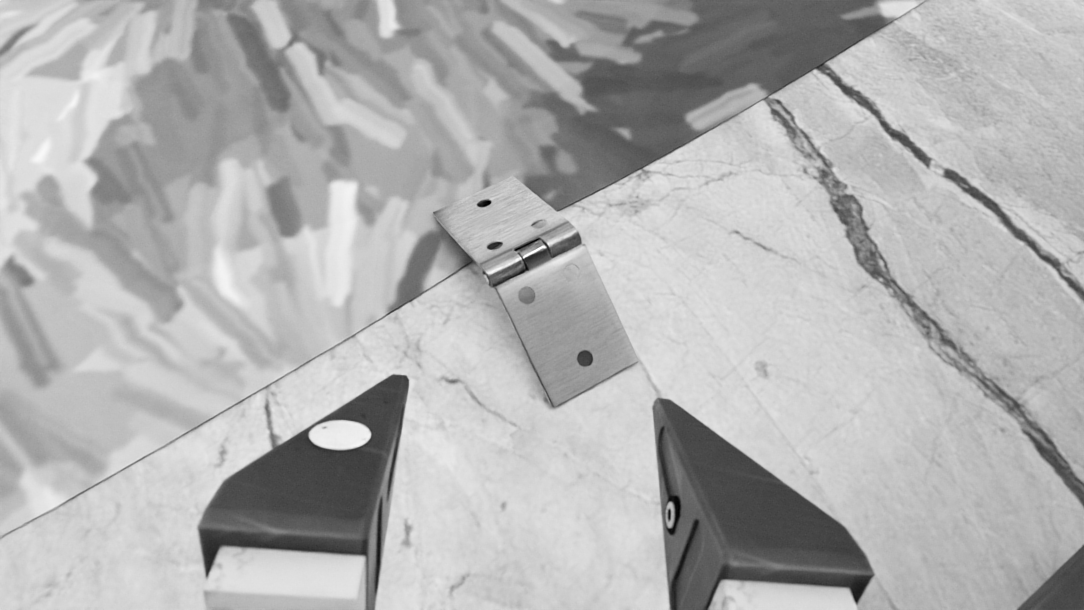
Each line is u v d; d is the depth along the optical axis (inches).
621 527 8.04
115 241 9.36
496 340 8.96
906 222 9.90
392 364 8.79
